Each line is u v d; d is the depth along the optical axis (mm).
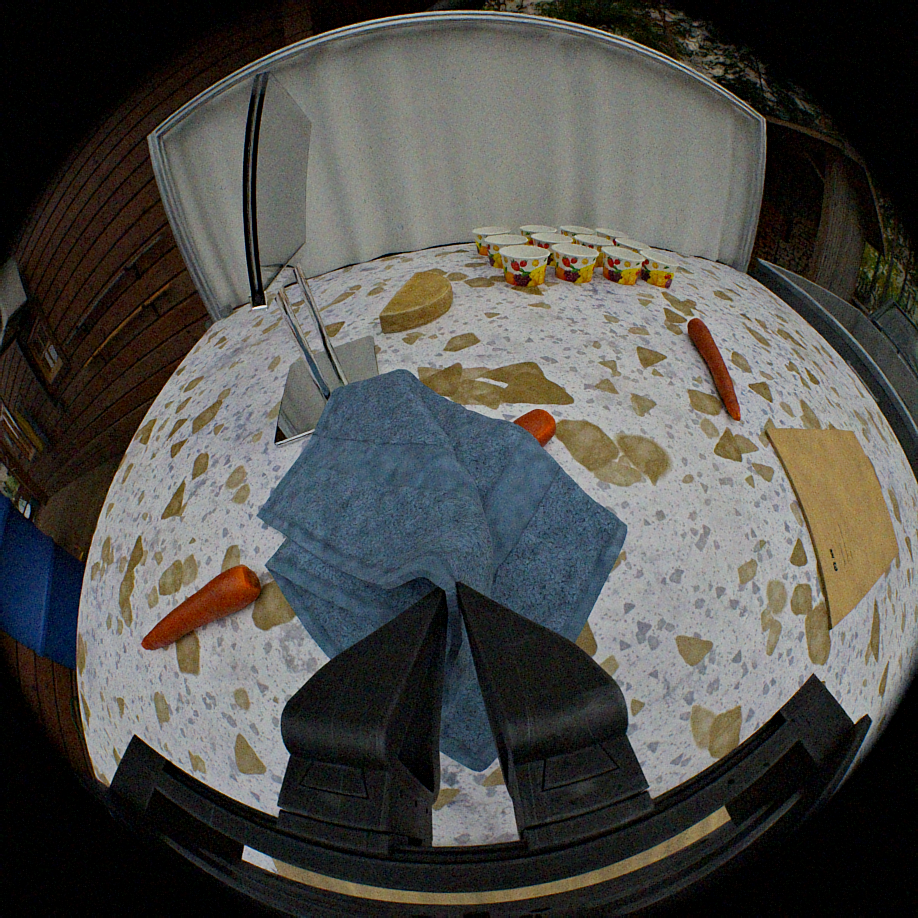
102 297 677
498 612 75
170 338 1197
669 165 381
